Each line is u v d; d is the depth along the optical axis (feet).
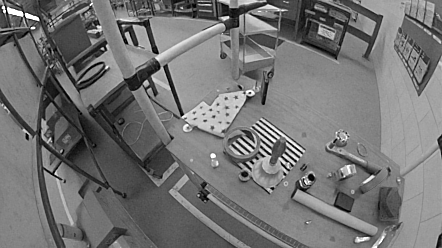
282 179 1.240
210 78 6.122
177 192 3.638
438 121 1.073
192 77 6.241
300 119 1.607
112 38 0.667
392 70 4.157
